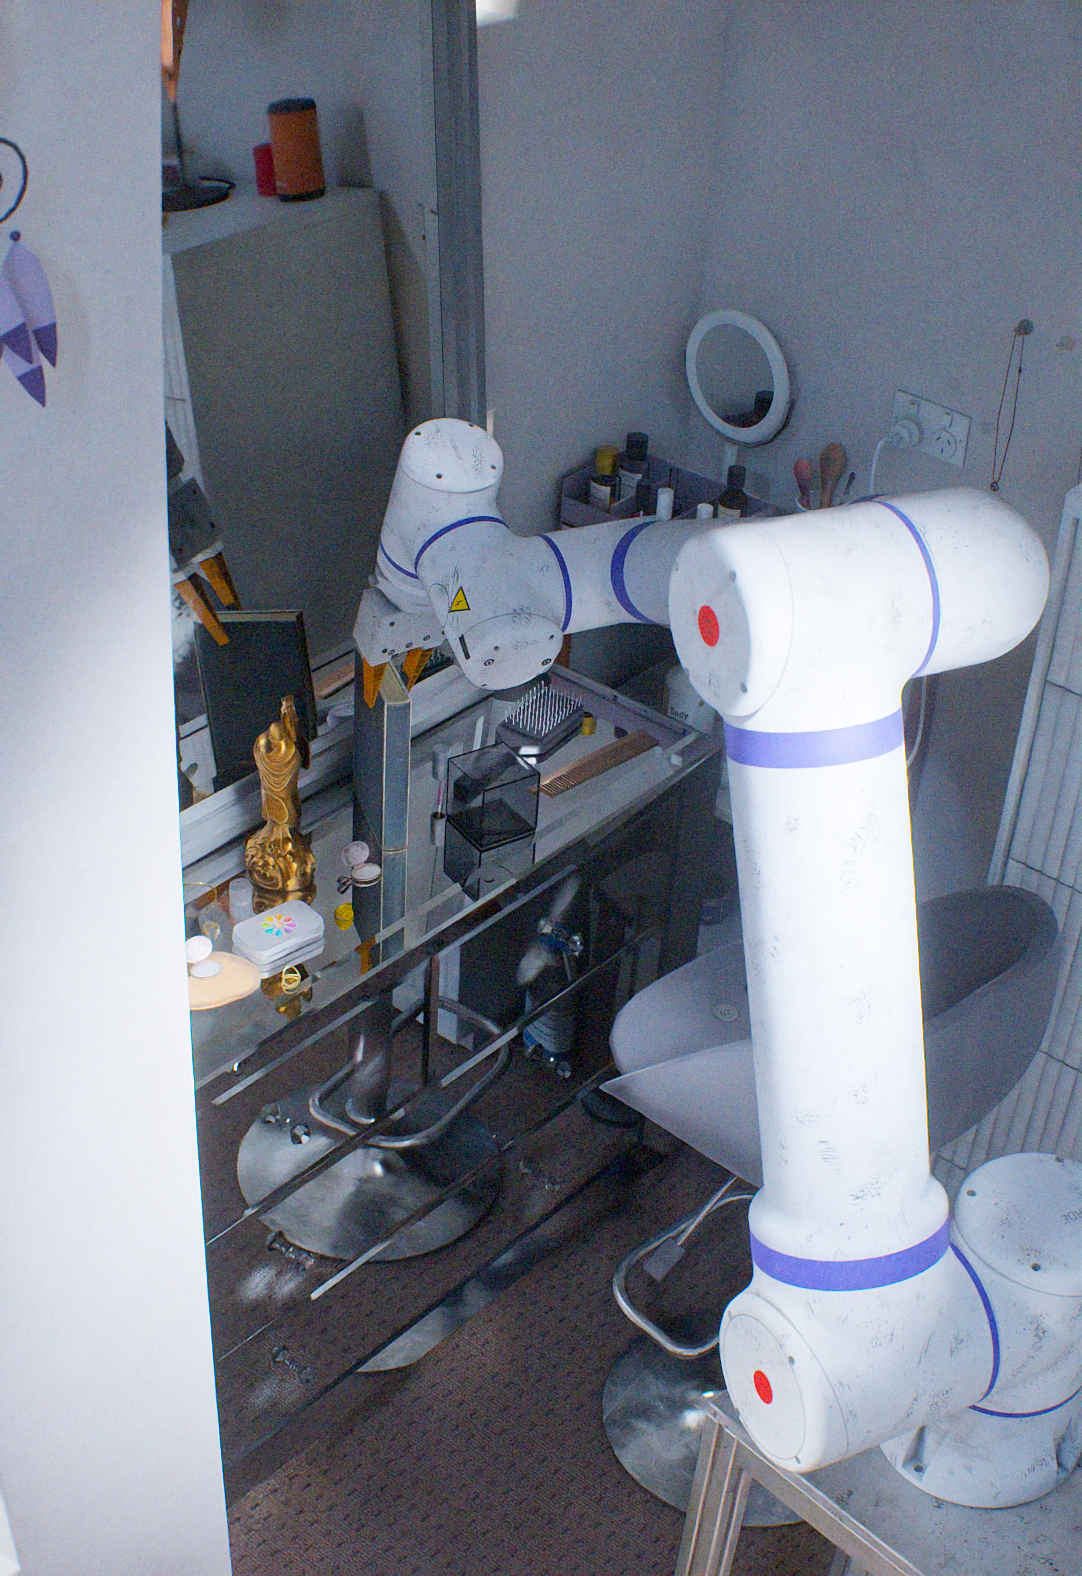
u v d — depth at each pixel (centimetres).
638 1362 282.2
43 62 116.5
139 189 126.8
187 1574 202.9
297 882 233.5
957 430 274.0
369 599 218.7
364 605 220.1
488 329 260.5
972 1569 172.0
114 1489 185.9
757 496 302.4
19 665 136.3
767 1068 158.4
